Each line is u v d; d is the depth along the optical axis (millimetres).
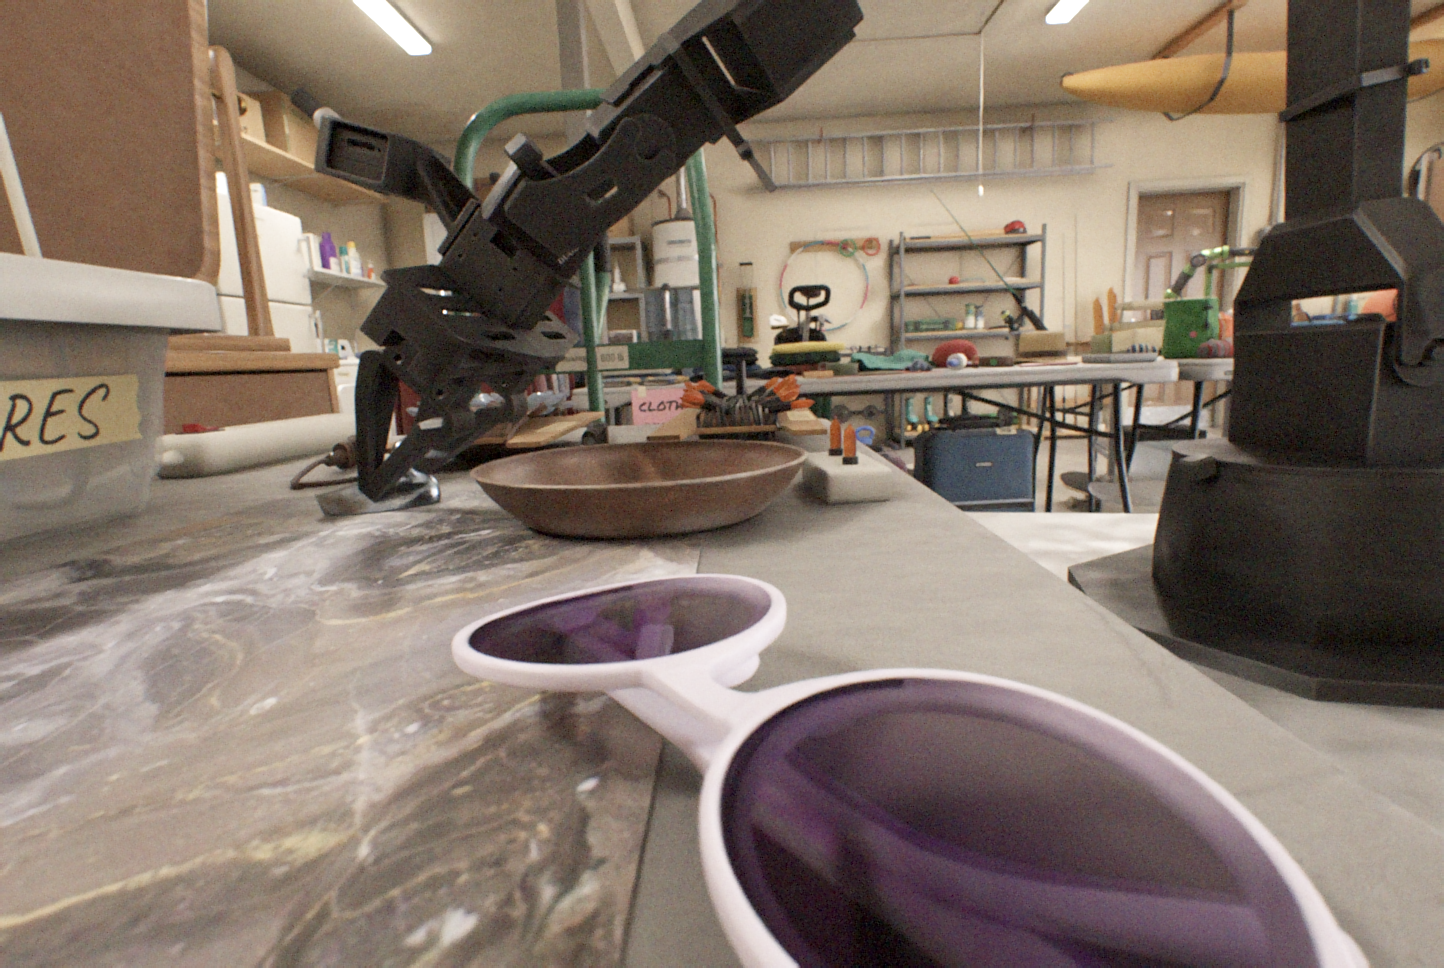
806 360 2604
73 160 751
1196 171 6041
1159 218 6221
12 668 182
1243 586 326
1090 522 564
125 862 105
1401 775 226
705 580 167
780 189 6071
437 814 113
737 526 302
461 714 146
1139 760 93
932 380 2179
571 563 254
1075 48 4850
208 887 99
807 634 181
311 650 184
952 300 6283
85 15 754
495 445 506
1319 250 321
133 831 113
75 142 752
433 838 107
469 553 275
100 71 775
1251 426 370
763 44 285
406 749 133
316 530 331
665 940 87
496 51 4466
